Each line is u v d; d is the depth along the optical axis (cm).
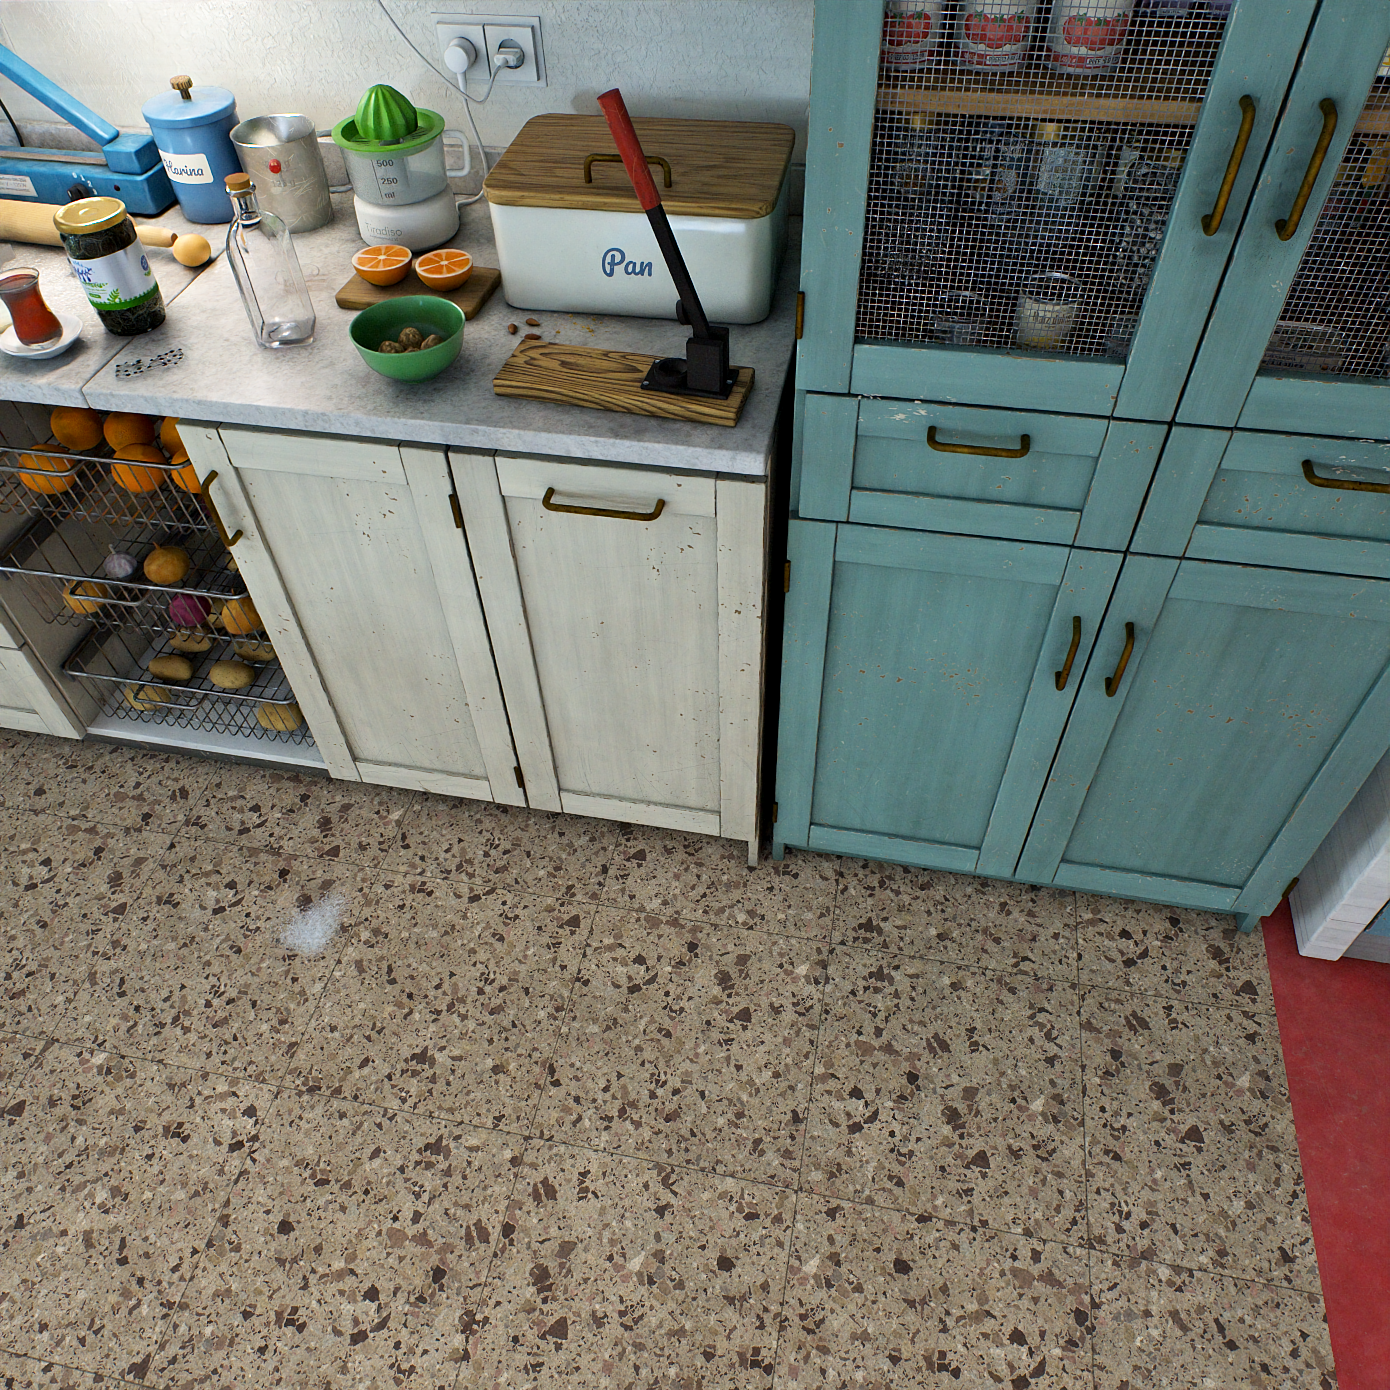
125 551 189.6
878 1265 147.6
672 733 166.3
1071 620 135.7
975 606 138.3
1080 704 146.0
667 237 114.9
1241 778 151.6
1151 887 172.7
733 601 142.1
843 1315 143.6
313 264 154.9
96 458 148.8
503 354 137.2
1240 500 119.6
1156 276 102.9
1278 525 120.9
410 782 189.5
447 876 191.3
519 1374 140.1
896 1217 151.6
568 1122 161.7
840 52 94.3
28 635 183.9
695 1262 148.4
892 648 146.6
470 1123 162.0
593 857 193.2
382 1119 162.7
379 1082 166.6
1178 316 105.2
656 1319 143.9
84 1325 145.2
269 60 162.0
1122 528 124.2
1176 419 113.2
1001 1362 139.6
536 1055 168.8
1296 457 113.7
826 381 118.0
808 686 154.1
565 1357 141.2
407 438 129.8
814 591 140.7
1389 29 85.4
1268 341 105.4
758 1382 138.8
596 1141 159.7
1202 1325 141.8
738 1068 166.6
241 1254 150.6
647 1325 143.4
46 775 209.1
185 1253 150.9
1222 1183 153.5
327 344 140.0
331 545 150.8
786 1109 162.1
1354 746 141.8
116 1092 166.6
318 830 198.7
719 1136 159.7
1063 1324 142.3
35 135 176.2
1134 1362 139.2
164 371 136.6
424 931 184.0
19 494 178.1
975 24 100.1
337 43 158.2
